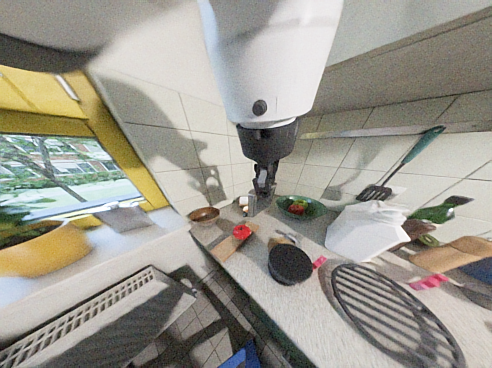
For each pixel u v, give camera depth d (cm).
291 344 34.6
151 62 22.7
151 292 38.7
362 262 31.4
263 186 14.9
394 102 30.7
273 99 7.6
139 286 35.5
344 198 51.6
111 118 26.9
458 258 25.1
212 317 68.4
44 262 19.4
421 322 19.6
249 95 7.5
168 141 30.0
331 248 33.5
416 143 30.4
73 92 20.9
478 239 23.3
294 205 49.8
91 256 24.4
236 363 45.2
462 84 22.2
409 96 27.3
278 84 6.9
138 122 24.6
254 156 13.5
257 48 5.6
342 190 50.5
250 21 5.0
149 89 23.6
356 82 22.1
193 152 36.0
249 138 11.4
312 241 38.4
